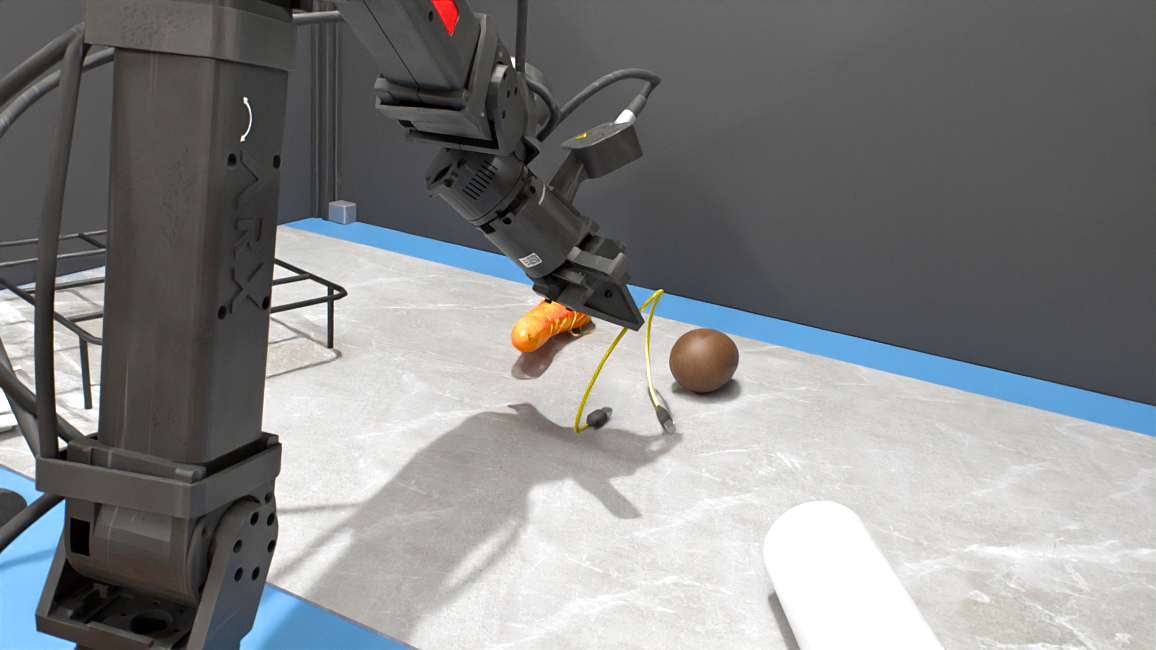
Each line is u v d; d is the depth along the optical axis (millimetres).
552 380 896
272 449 429
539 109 695
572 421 816
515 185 663
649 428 816
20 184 996
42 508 398
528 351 891
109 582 412
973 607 610
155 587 398
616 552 633
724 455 781
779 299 1133
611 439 790
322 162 1360
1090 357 996
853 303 1094
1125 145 934
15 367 792
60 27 997
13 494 634
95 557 400
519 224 671
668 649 544
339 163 1379
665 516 682
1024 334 1019
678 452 779
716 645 551
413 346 946
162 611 424
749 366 976
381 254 1238
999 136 983
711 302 1174
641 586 599
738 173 1118
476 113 584
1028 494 764
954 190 1015
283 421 769
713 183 1135
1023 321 1016
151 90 367
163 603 428
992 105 979
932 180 1023
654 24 1120
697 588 603
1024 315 1014
